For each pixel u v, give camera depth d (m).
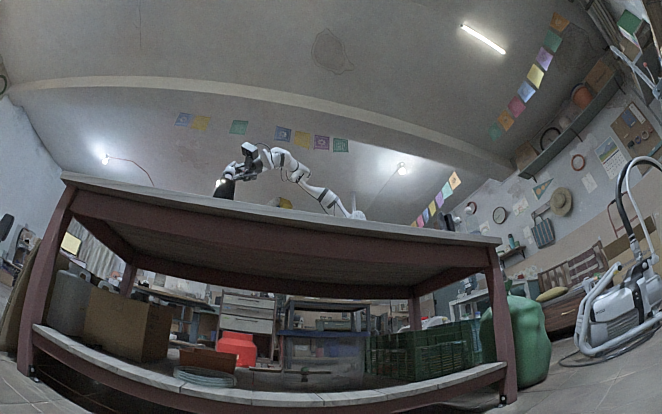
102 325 0.558
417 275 1.302
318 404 0.507
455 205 4.174
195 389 0.454
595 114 1.573
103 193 0.651
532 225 2.533
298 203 4.198
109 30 1.504
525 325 0.804
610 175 1.434
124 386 0.386
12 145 1.786
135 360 0.552
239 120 2.440
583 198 1.800
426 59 2.001
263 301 2.275
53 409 0.189
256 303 2.246
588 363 0.509
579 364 0.565
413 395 0.571
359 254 0.800
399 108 2.526
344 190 3.854
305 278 1.336
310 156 3.221
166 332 0.854
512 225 2.882
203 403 0.441
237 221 0.751
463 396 0.871
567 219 2.001
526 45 1.627
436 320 1.698
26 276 0.390
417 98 2.395
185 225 0.694
